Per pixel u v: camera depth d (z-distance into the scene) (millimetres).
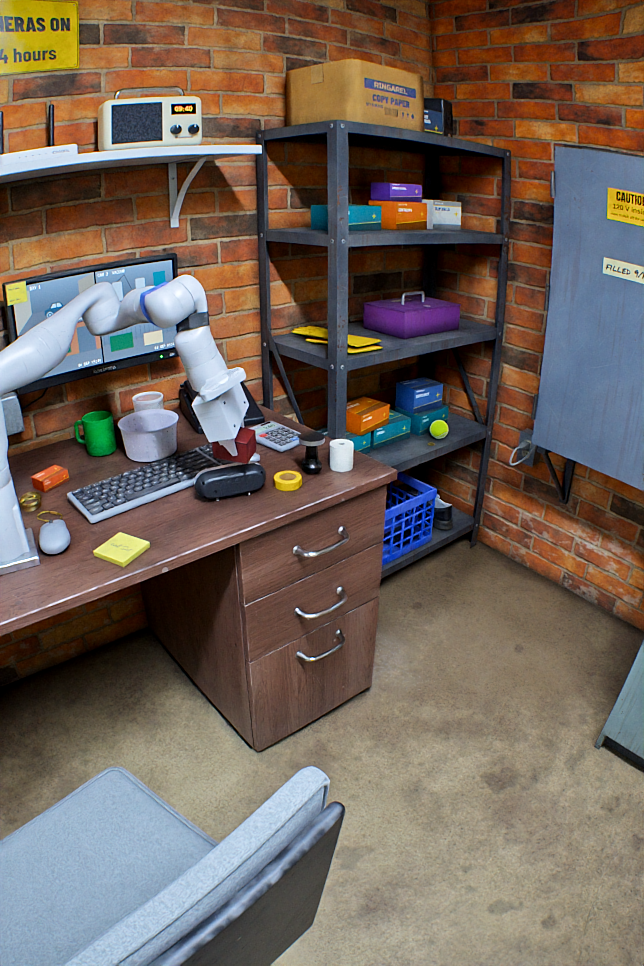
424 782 1438
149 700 1710
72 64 1137
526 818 1296
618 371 1468
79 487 1324
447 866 1198
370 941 1025
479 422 2233
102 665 1835
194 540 1128
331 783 1451
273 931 514
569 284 1502
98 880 760
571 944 936
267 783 1453
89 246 1410
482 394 2216
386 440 2038
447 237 1674
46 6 1020
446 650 1892
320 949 1012
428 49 1753
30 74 1089
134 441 1404
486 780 1425
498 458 2247
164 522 1187
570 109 1469
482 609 2069
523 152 1690
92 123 1258
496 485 2295
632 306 1364
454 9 1594
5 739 1523
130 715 1653
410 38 1687
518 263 1890
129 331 1493
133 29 1179
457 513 2428
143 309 1020
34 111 1148
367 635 1603
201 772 1481
